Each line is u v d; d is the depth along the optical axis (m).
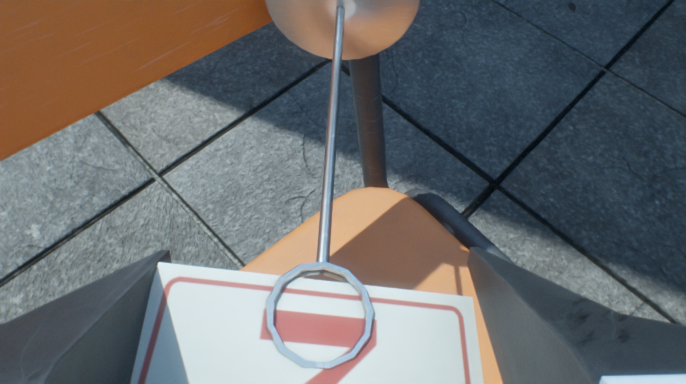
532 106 1.028
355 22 0.202
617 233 0.875
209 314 0.112
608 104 1.044
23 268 0.782
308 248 0.336
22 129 0.178
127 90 0.198
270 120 0.967
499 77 1.069
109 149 0.908
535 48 1.127
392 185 0.902
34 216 0.826
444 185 0.908
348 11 0.196
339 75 0.171
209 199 0.863
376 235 0.345
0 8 0.154
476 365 0.117
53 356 0.074
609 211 0.899
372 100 0.310
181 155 0.910
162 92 0.990
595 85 1.073
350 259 0.334
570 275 0.825
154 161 0.899
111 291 0.099
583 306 0.094
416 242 0.344
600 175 0.942
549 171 0.940
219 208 0.855
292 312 0.116
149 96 0.982
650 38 1.169
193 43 0.207
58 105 0.182
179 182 0.879
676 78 1.100
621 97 1.058
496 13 1.186
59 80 0.178
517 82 1.064
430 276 0.330
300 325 0.115
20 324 0.085
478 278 0.124
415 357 0.115
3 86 0.167
